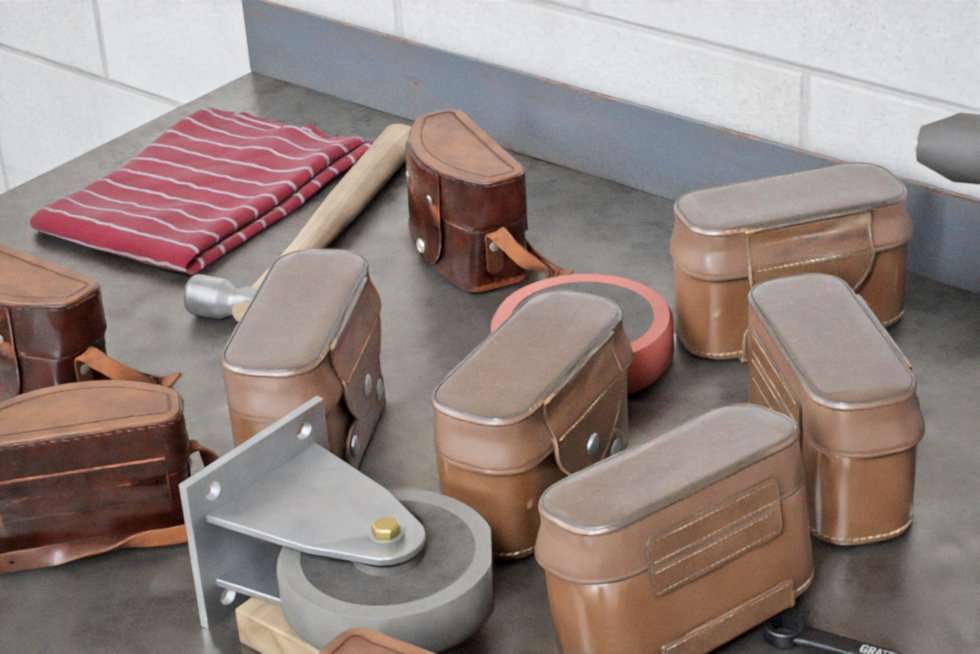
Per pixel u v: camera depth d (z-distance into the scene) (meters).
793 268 1.456
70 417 1.307
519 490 1.279
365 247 1.668
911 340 1.502
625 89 1.698
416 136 1.620
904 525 1.300
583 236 1.662
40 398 1.328
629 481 1.186
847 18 1.531
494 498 1.280
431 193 1.584
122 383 1.337
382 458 1.413
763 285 1.374
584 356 1.313
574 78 1.728
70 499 1.311
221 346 1.550
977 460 1.371
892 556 1.290
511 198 1.561
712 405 1.445
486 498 1.282
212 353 1.543
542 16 1.722
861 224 1.462
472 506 1.290
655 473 1.190
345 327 1.369
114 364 1.451
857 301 1.350
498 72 1.770
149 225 1.680
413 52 1.825
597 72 1.709
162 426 1.298
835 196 1.472
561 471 1.312
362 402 1.394
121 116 2.152
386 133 1.787
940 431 1.402
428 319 1.566
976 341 1.496
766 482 1.197
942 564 1.281
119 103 2.145
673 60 1.653
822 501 1.287
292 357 1.329
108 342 1.565
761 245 1.448
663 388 1.467
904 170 1.556
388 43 1.840
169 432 1.303
